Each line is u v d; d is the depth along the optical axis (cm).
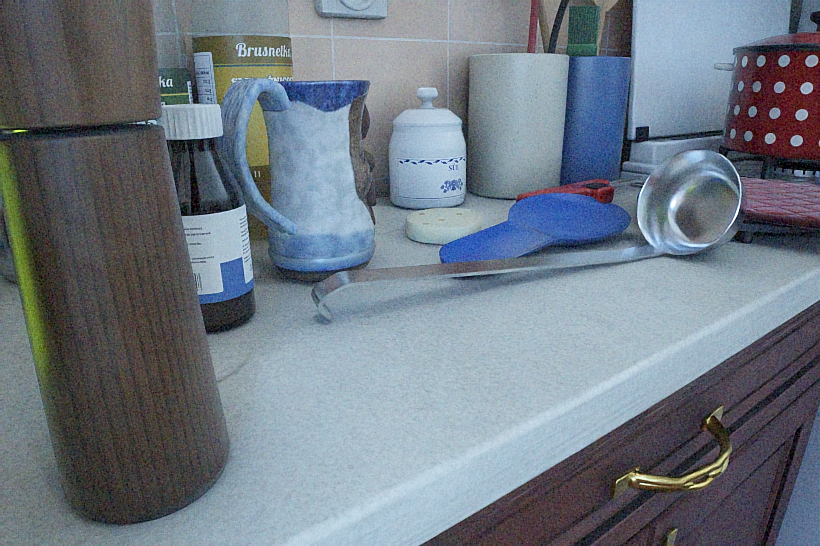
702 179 43.5
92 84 13.1
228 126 30.5
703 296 34.0
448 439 20.8
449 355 27.1
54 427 15.8
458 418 22.1
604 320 30.8
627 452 33.6
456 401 23.3
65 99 12.8
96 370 14.9
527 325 30.3
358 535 17.6
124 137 14.0
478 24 65.3
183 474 16.9
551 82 57.3
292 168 34.1
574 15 63.2
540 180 60.6
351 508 17.5
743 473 48.0
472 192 64.2
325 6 52.7
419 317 31.5
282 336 29.3
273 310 32.6
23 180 13.3
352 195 35.4
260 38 41.7
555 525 30.7
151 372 15.6
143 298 15.1
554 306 32.8
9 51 12.2
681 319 30.8
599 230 47.0
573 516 31.7
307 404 23.1
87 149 13.4
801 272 38.0
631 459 34.2
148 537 16.2
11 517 16.8
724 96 86.5
